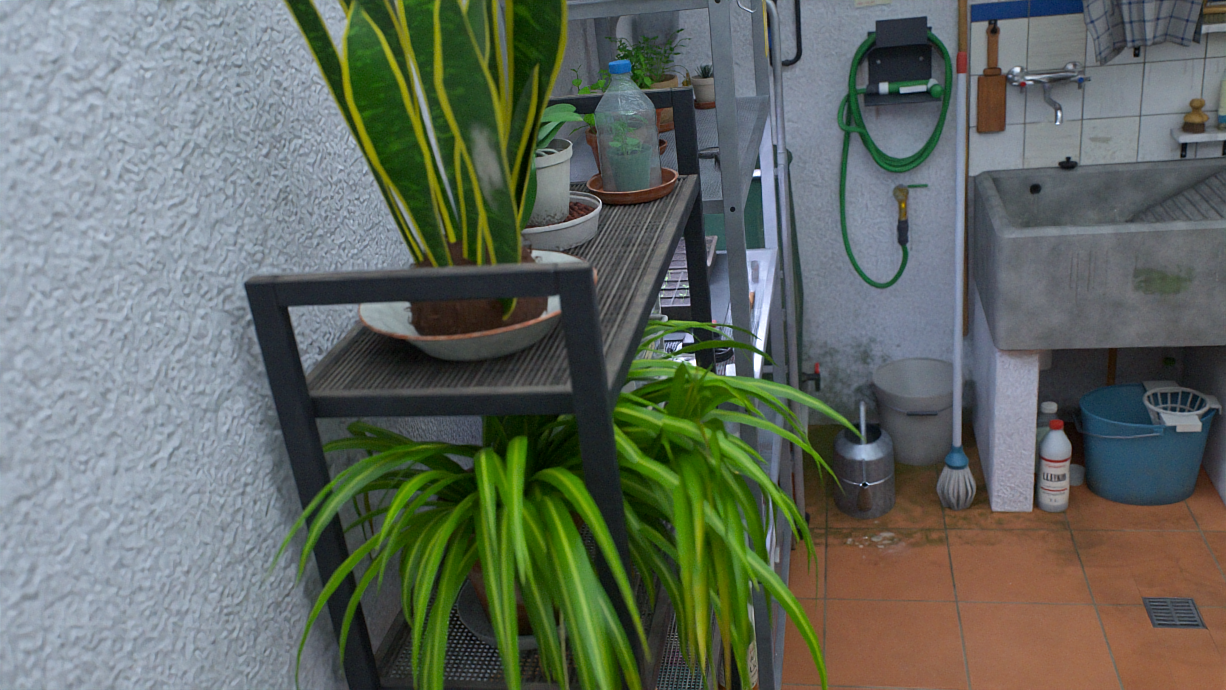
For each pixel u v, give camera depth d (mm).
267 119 1193
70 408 881
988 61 3159
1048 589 2839
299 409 1123
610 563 937
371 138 1059
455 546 1170
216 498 1080
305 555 1056
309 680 1251
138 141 974
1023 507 3154
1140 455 3052
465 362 1183
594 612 1020
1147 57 3100
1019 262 2816
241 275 1134
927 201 3389
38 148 855
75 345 888
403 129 1052
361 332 1290
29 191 844
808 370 3475
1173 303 2788
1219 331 2796
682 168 1751
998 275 2854
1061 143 3237
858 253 3496
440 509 1250
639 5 1778
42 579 844
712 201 1890
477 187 1070
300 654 1127
